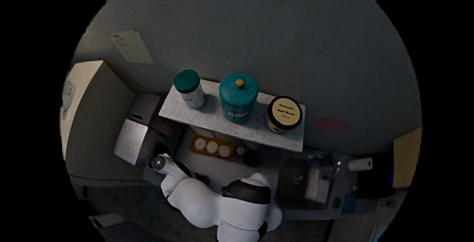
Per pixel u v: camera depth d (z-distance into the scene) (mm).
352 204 838
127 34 319
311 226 1497
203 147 956
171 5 232
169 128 783
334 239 1184
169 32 323
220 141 977
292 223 1525
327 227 1474
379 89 290
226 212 249
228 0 218
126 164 704
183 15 265
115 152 499
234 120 441
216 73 483
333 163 982
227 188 284
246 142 1008
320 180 1044
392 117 361
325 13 185
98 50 389
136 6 214
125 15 235
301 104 513
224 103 363
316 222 1520
